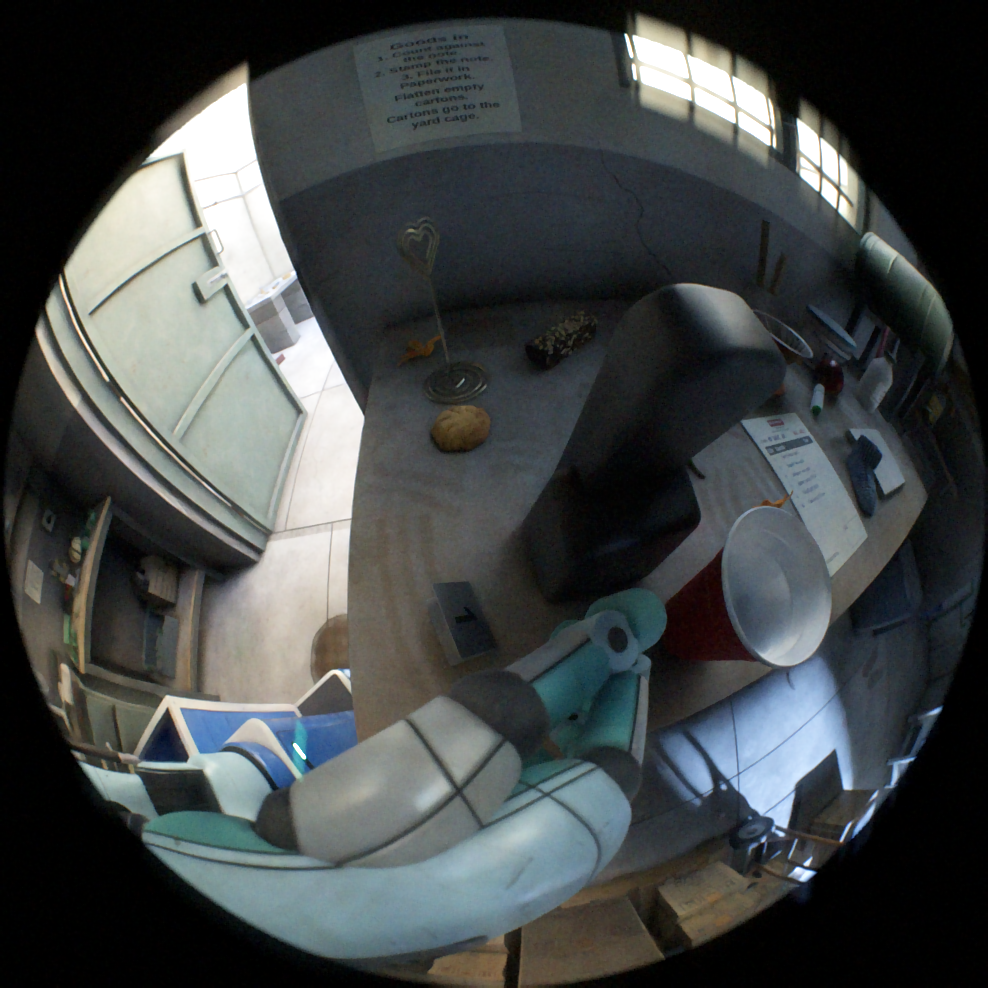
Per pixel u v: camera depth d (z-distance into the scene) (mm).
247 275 1762
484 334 390
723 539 216
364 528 249
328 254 317
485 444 284
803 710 608
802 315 422
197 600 921
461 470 271
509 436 287
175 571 940
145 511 671
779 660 84
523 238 357
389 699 179
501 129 183
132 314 332
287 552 1204
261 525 1185
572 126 173
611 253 381
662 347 55
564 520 131
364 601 217
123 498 566
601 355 348
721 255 348
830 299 338
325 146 150
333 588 1108
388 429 307
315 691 742
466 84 99
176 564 1088
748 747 616
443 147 204
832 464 240
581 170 247
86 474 376
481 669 188
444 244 351
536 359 327
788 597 113
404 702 178
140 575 727
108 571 614
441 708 55
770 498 229
